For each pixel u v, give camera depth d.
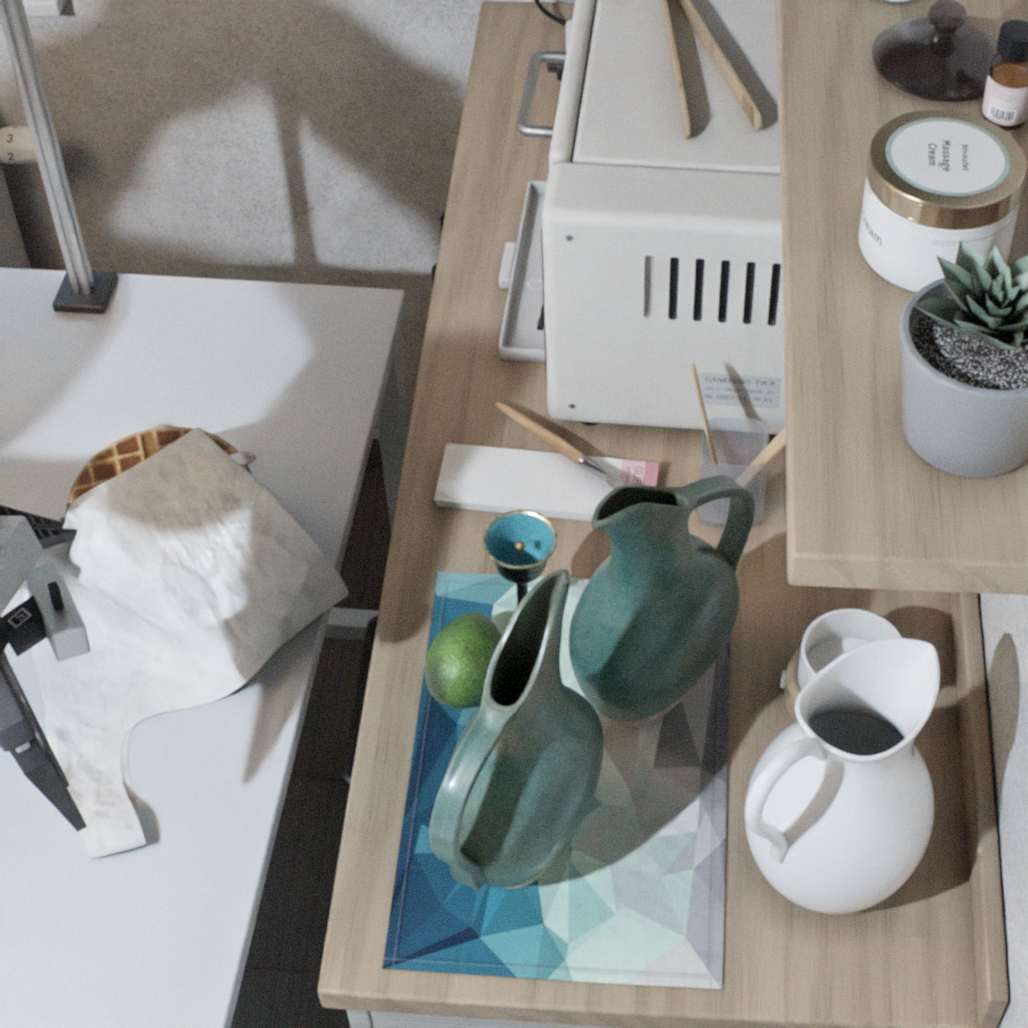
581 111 1.679
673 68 1.704
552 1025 1.458
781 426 1.744
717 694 1.586
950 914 1.441
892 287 1.152
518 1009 1.414
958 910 1.443
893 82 1.289
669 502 1.439
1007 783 1.415
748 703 1.581
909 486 1.046
